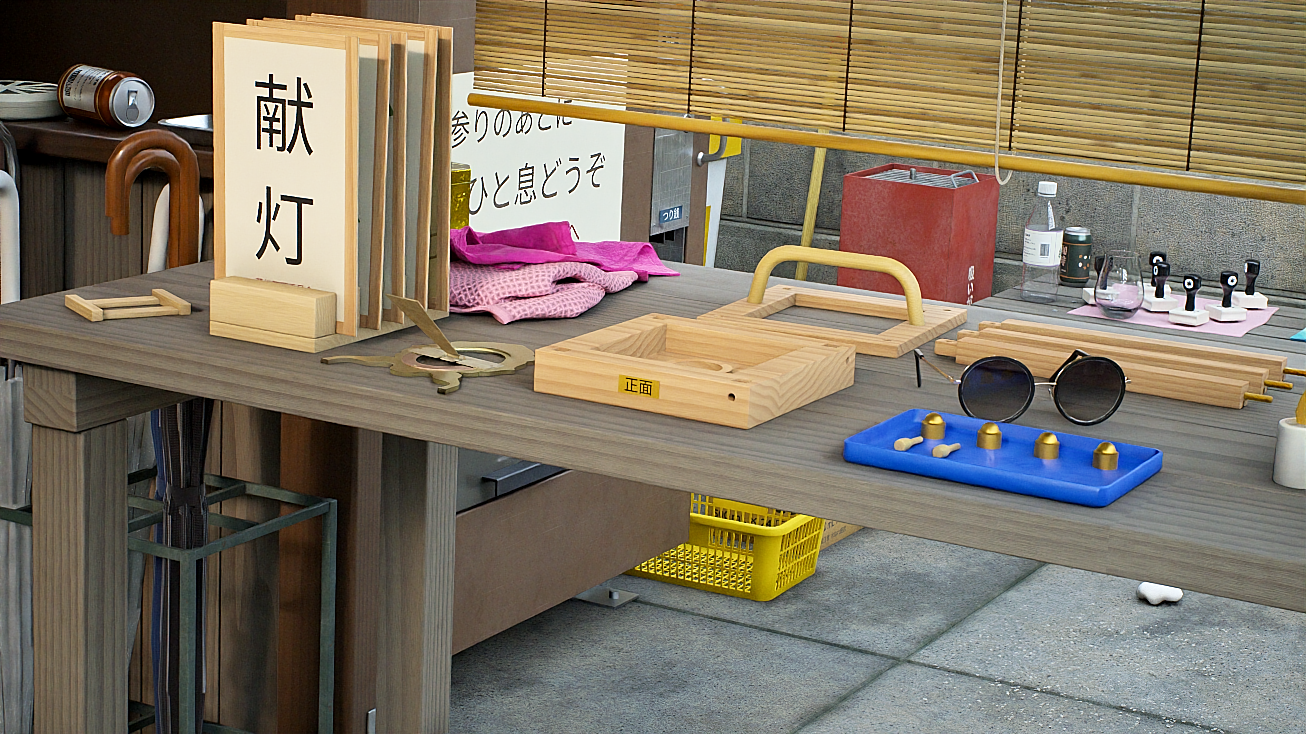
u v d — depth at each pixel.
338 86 2.044
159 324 2.153
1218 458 1.870
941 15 2.359
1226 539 1.660
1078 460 1.829
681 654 3.787
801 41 2.435
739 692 3.637
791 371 1.940
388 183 2.122
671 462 1.838
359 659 2.799
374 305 2.113
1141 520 1.696
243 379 2.023
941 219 4.509
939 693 3.672
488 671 3.675
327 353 2.074
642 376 1.924
